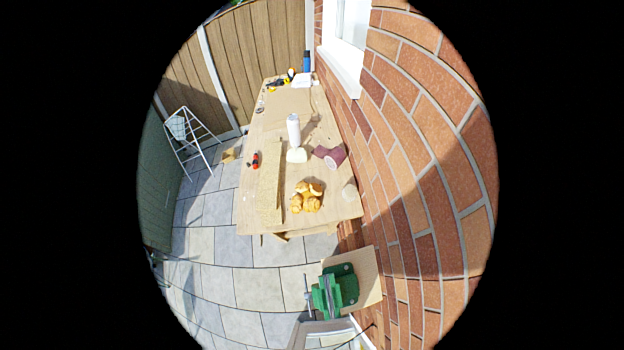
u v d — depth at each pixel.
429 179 0.210
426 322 0.150
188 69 0.716
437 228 0.188
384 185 0.403
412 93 0.203
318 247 1.301
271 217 0.541
